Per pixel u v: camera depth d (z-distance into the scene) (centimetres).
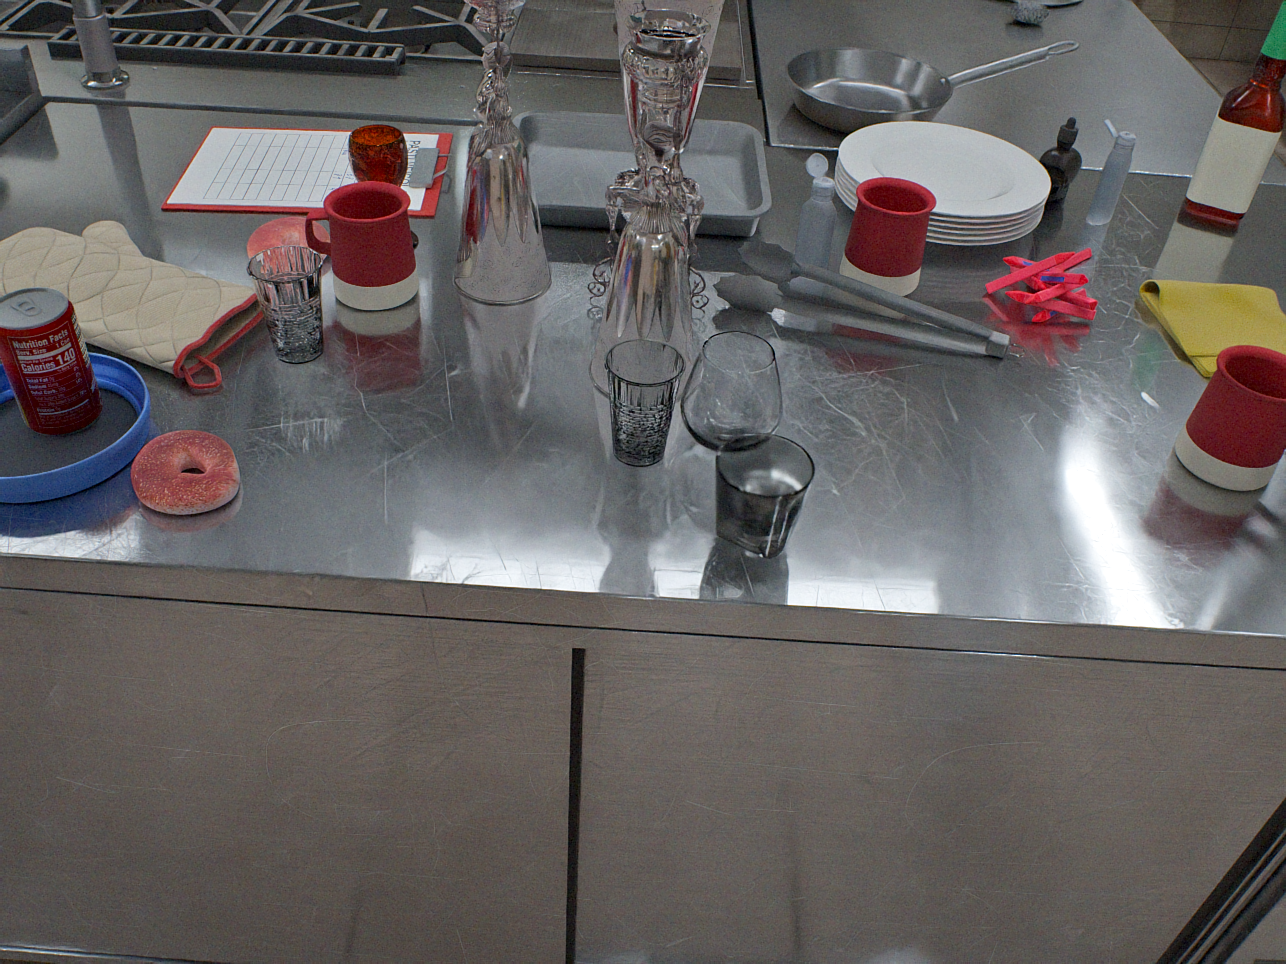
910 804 108.9
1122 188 147.9
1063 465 102.3
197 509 90.4
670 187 91.9
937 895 120.2
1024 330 119.5
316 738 101.5
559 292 120.0
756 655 91.0
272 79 158.4
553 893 118.4
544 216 129.5
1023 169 137.1
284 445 98.4
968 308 122.3
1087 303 118.7
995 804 108.4
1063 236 136.4
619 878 120.1
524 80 166.6
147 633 92.7
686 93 86.0
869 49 168.3
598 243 128.5
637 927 127.1
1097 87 175.6
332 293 117.5
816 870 117.6
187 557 87.5
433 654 93.0
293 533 90.2
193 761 104.8
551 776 104.0
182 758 104.5
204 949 130.5
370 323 113.6
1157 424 108.0
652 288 99.4
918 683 96.7
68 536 88.4
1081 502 98.5
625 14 95.7
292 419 101.2
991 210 127.8
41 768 106.7
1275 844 113.1
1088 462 102.9
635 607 87.7
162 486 90.0
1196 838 111.4
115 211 128.4
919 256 121.0
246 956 131.2
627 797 109.8
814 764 105.0
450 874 116.6
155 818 111.7
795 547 92.2
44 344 90.6
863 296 120.7
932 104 162.9
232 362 107.3
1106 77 179.3
